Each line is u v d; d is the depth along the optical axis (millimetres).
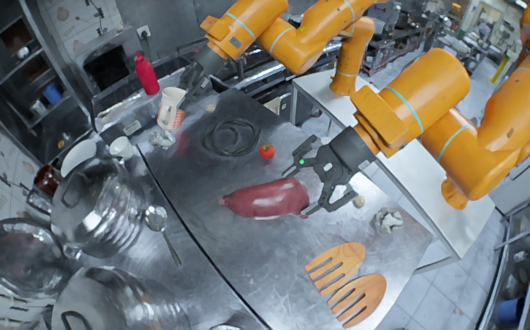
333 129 2165
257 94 1386
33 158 705
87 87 1101
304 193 374
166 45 1371
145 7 1030
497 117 204
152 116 888
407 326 1132
